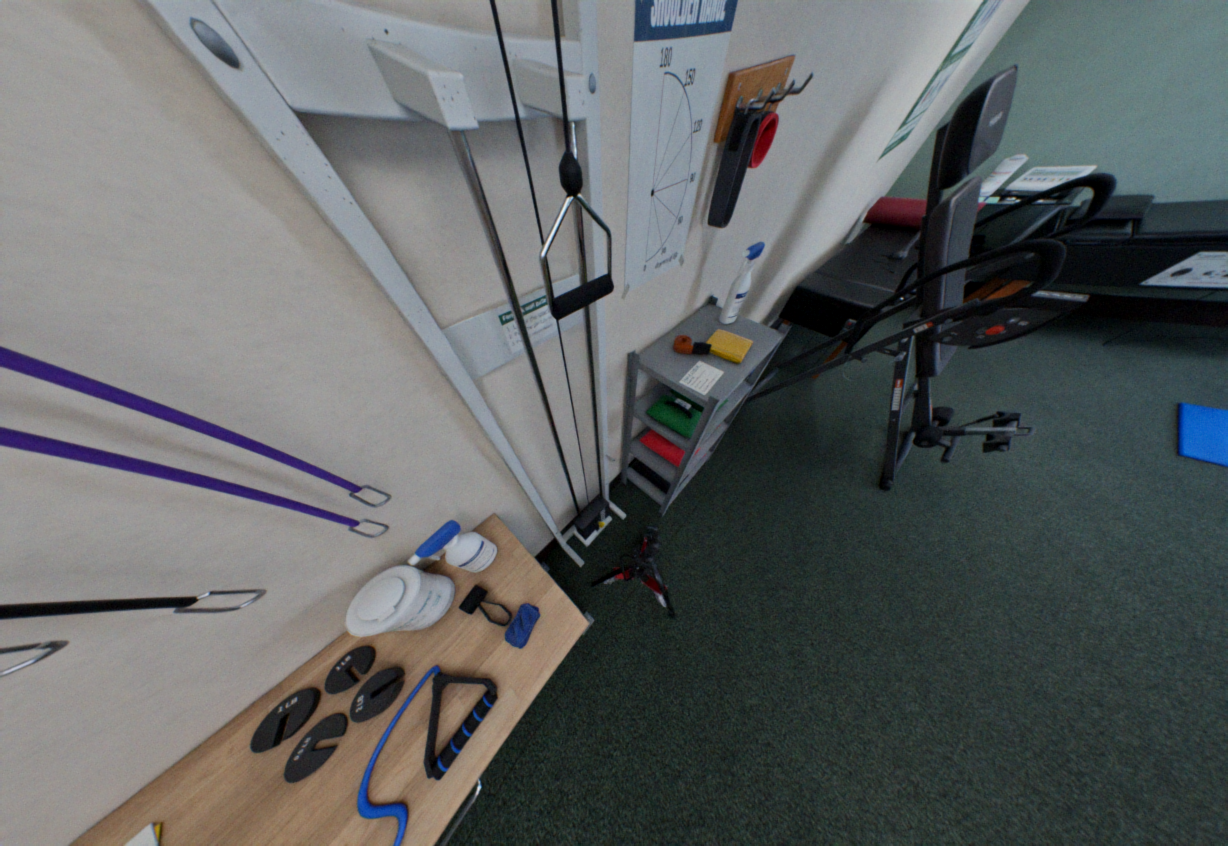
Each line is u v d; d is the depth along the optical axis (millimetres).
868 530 1736
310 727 640
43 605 352
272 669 645
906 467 2017
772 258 1592
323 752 617
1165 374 2579
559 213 317
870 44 1080
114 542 386
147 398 333
